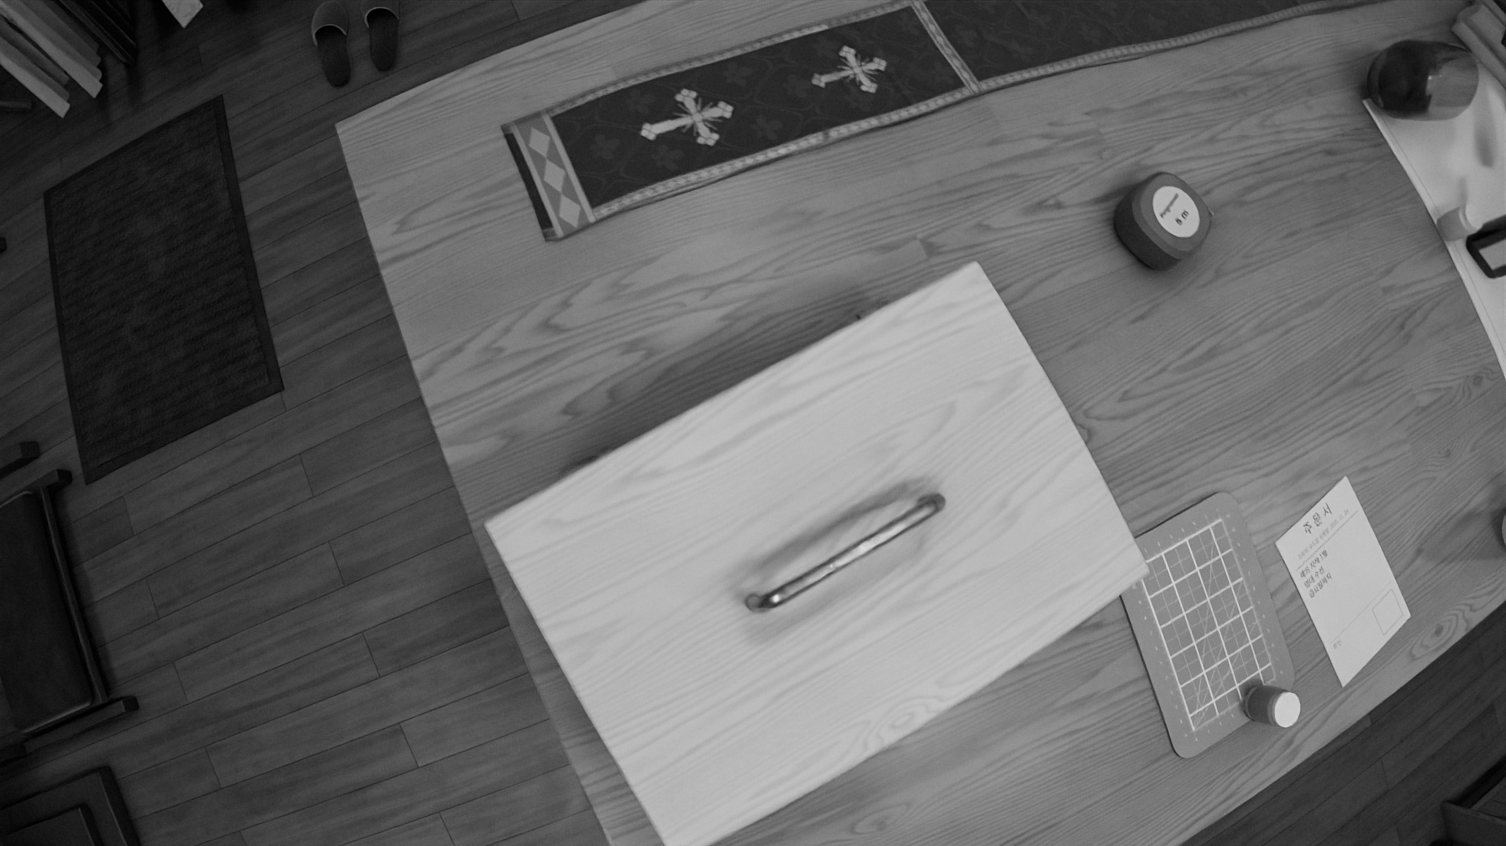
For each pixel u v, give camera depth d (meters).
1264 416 0.506
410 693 1.321
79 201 1.412
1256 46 0.542
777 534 0.362
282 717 1.313
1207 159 0.528
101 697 1.241
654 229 0.515
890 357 0.371
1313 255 0.521
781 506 0.363
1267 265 0.519
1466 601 0.492
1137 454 0.502
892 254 0.515
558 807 1.303
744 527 0.362
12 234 1.412
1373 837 1.292
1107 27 0.535
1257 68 0.539
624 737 0.352
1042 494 0.365
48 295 1.396
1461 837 1.246
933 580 0.360
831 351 0.371
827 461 0.366
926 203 0.519
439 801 1.301
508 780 1.307
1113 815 0.476
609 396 0.503
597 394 0.503
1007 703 0.485
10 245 1.409
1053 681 0.486
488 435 0.500
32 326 1.388
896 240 0.516
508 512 0.363
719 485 0.364
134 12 1.472
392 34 1.442
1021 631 0.358
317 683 1.320
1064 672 0.487
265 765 1.303
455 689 1.323
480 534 0.494
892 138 0.524
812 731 0.353
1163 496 0.499
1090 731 0.483
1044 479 0.366
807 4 0.536
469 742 1.313
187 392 1.368
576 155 0.517
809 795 0.478
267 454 1.363
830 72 0.526
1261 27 0.545
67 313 1.385
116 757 1.298
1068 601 0.360
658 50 0.531
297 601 1.335
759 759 0.351
